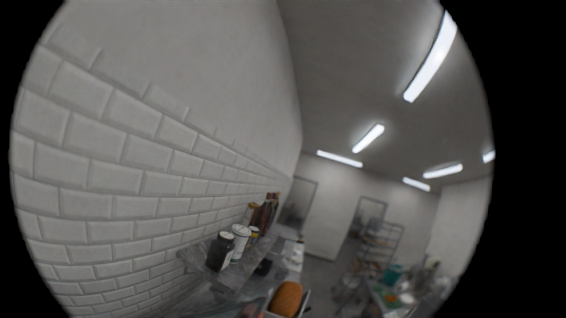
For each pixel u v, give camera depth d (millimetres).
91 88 151
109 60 162
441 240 897
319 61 1023
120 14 121
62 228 103
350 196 3607
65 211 121
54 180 101
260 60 682
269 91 891
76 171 155
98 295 129
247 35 520
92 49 114
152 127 318
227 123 604
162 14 206
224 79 503
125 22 144
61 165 119
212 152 569
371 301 802
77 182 158
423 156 1339
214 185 639
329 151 3375
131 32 171
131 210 299
